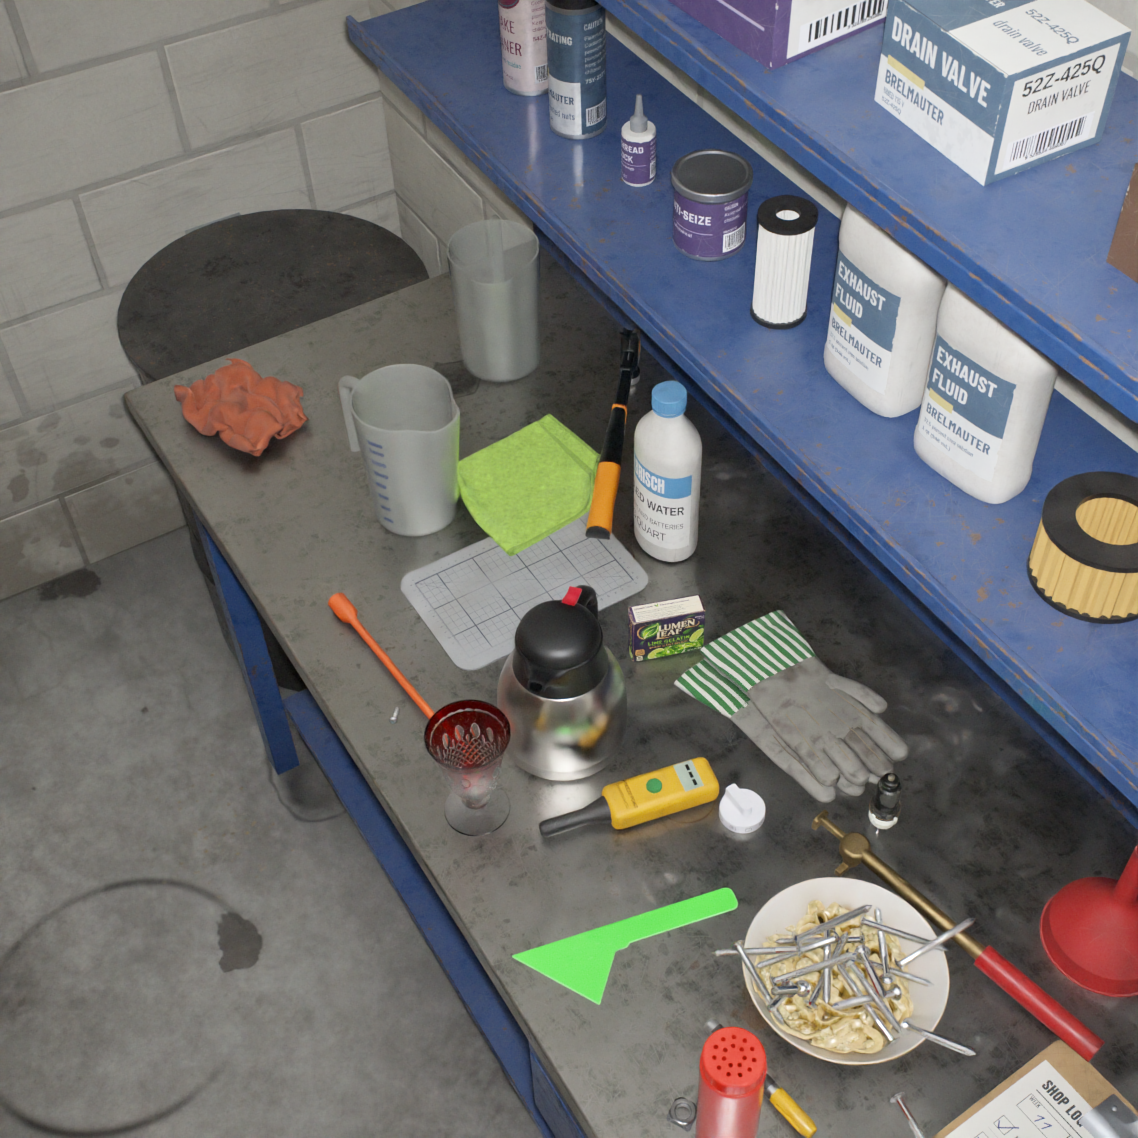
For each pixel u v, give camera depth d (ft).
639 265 5.417
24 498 9.790
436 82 6.233
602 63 5.771
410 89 6.215
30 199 8.539
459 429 6.905
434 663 6.013
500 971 5.136
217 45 8.536
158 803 9.145
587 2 5.548
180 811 9.104
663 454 5.902
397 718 5.840
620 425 6.623
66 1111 7.938
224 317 8.205
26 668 9.853
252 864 8.850
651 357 7.200
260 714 8.796
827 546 6.374
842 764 5.563
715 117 6.145
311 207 9.518
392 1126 7.825
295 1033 8.166
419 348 7.284
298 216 8.802
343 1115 7.870
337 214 8.816
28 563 10.142
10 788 9.249
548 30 5.681
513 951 5.183
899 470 4.706
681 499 6.047
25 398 9.332
